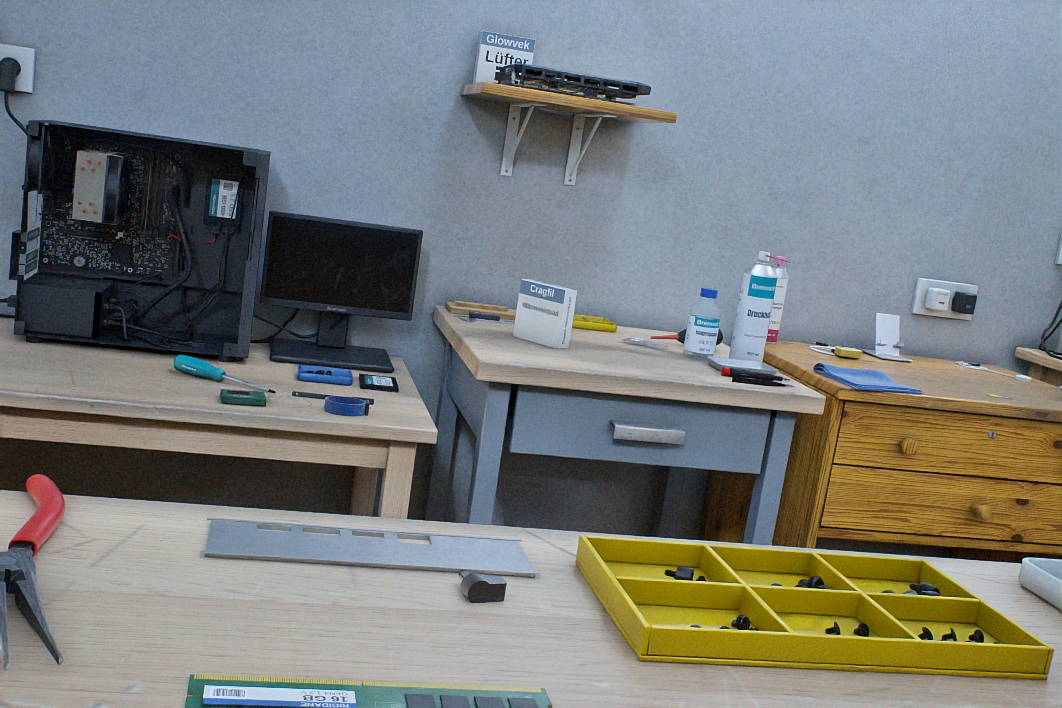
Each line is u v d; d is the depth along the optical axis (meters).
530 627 0.505
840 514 2.168
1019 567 0.701
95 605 0.464
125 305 2.274
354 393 2.052
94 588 0.480
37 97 2.220
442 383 2.424
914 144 2.609
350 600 0.506
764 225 2.575
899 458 2.170
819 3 2.499
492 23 2.367
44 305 2.075
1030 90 2.641
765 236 2.580
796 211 2.583
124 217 2.165
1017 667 0.527
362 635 0.473
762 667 0.499
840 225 2.612
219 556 0.532
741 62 2.490
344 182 2.369
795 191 2.574
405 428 1.869
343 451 1.897
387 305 2.319
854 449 2.146
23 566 0.466
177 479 2.420
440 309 2.389
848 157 2.583
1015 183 2.680
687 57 2.464
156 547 0.533
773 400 2.014
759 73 2.503
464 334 2.120
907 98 2.584
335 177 2.364
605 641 0.502
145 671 0.417
